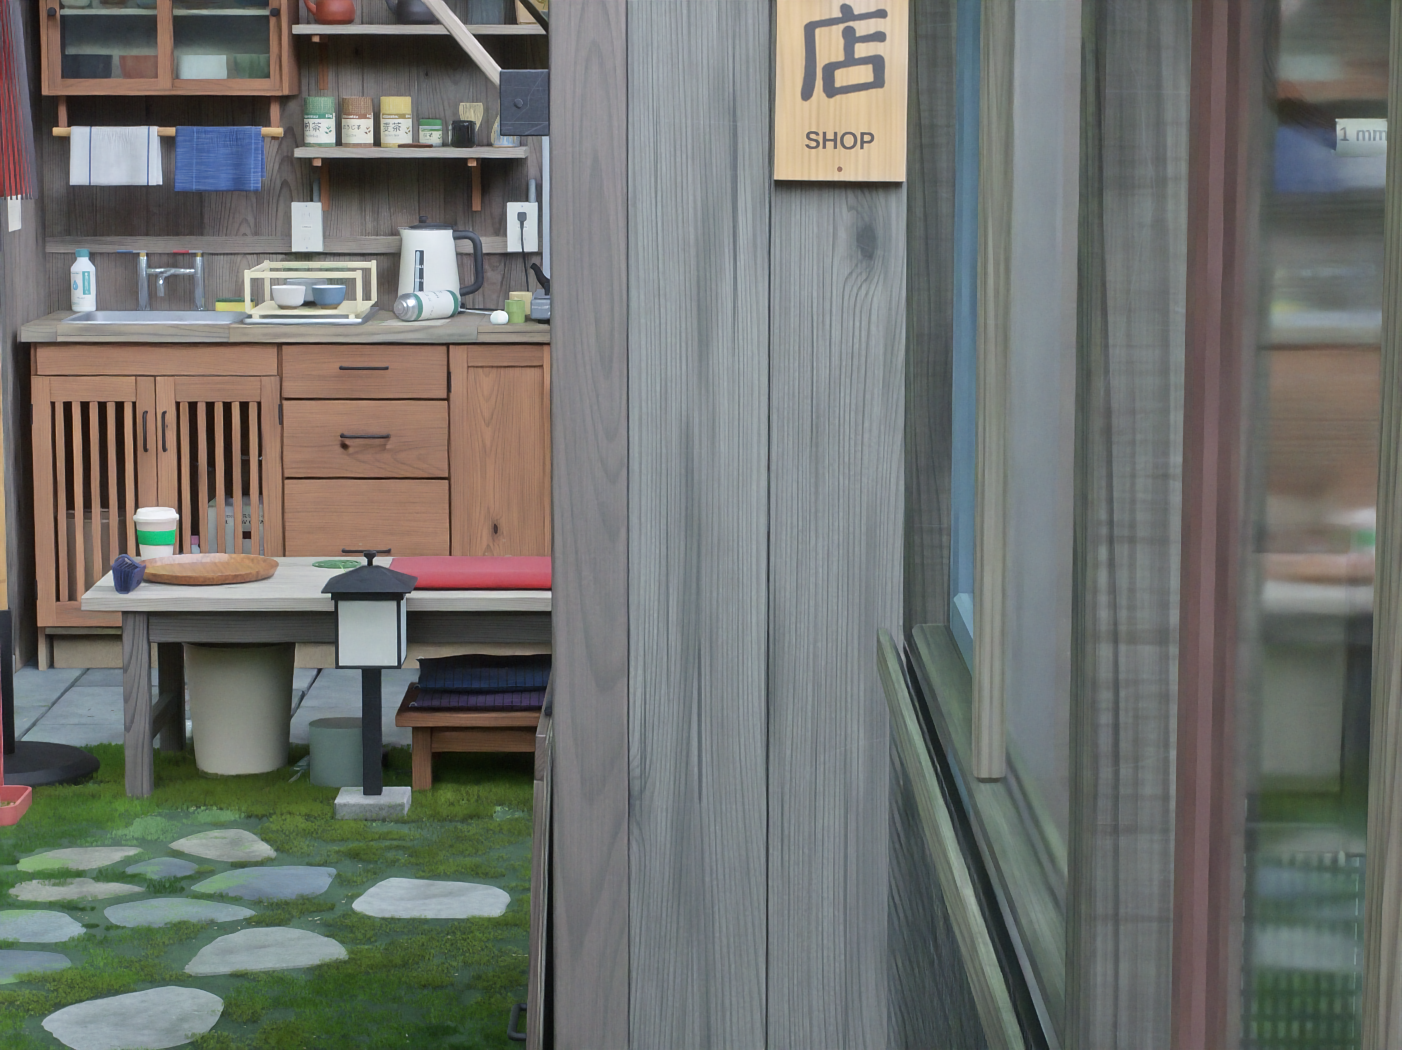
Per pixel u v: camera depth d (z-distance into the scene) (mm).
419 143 8425
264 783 6943
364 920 5877
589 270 3115
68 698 7927
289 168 8599
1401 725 620
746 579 3160
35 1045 5146
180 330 8127
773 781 3187
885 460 3146
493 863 6288
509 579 6835
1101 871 1084
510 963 5623
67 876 6205
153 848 6431
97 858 6346
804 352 3132
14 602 8217
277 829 6568
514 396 8171
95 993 5438
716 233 3116
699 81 3097
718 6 3088
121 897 6058
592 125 3097
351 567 7123
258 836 6530
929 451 1956
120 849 6418
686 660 3171
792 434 3142
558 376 3128
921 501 1960
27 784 6895
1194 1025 1012
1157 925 1086
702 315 3126
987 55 1495
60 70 8305
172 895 6073
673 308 3125
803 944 3209
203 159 8348
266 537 8210
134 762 6821
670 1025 3219
